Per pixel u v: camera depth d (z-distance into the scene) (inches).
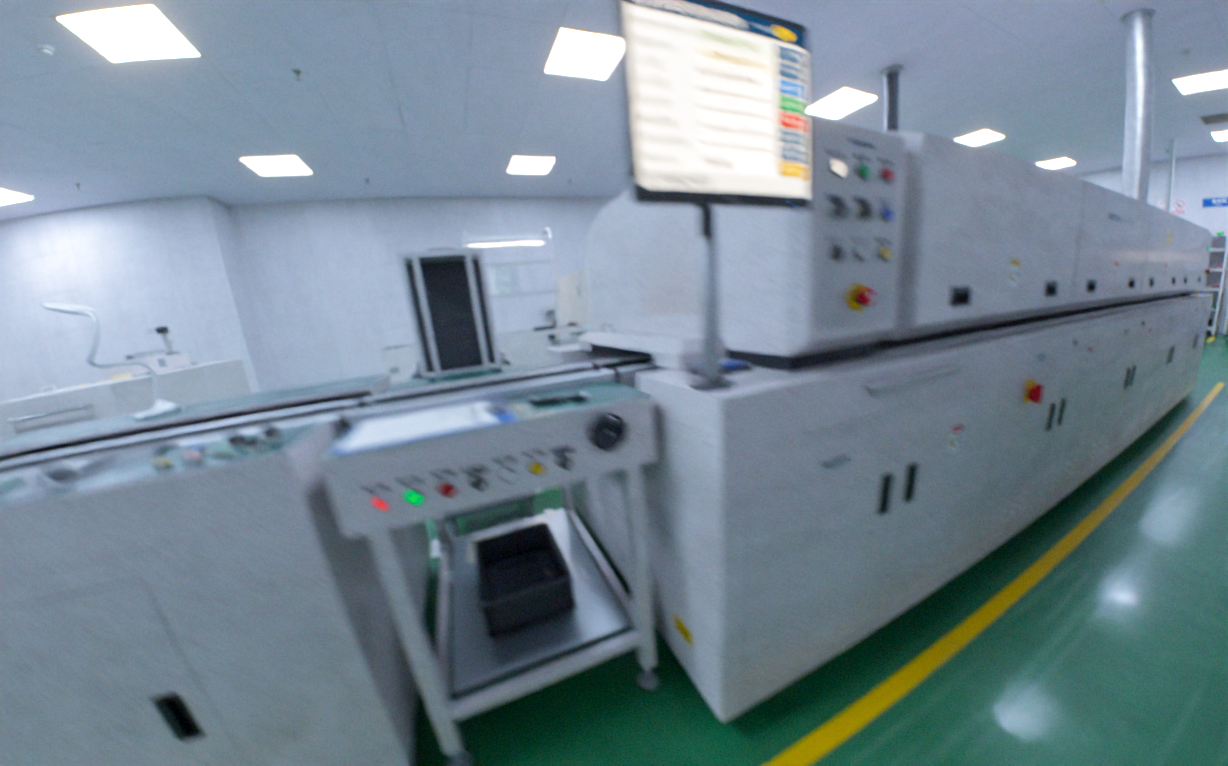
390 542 28.26
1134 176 101.92
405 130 154.87
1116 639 38.91
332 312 237.16
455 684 35.90
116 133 113.52
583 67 125.84
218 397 106.67
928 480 39.95
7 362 159.79
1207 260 93.45
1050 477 56.69
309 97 120.67
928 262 33.33
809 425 30.35
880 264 31.71
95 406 69.46
